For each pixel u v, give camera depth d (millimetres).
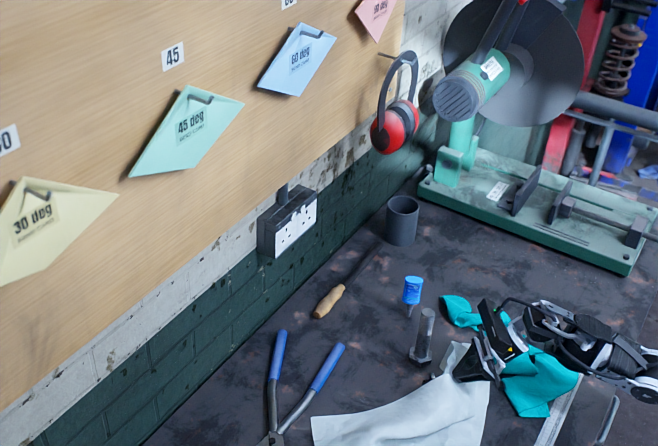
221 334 1489
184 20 953
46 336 944
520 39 1819
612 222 1827
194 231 1148
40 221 831
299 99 1280
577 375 1530
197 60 1005
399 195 2026
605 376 1319
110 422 1261
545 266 1811
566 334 1326
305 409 1437
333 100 1392
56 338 962
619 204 1948
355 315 1649
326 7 1247
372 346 1576
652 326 2933
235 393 1461
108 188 944
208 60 1025
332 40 1256
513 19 1742
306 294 1696
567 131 3351
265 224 1436
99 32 837
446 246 1857
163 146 970
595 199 1962
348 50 1371
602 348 1333
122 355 1221
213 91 1061
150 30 906
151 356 1297
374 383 1496
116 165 941
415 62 1521
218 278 1399
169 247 1106
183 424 1398
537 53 1828
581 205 1937
